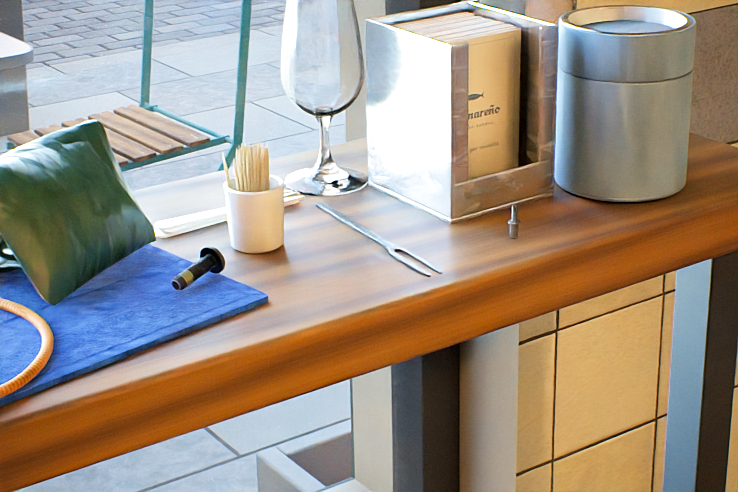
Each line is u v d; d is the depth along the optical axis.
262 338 0.874
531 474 1.499
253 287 0.946
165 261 0.980
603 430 1.544
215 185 1.133
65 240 0.920
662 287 1.529
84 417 0.811
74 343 0.864
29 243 0.907
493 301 0.967
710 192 1.095
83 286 0.943
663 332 1.552
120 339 0.868
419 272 0.962
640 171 1.064
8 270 0.965
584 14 1.103
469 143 1.074
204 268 0.941
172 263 0.976
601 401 1.528
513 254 0.989
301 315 0.904
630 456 1.583
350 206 1.083
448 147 1.024
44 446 0.801
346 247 1.007
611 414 1.543
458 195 1.039
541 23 1.056
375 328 0.915
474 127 1.072
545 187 1.087
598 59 1.041
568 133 1.081
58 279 0.913
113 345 0.860
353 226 1.039
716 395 1.239
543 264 0.984
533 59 1.073
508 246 1.003
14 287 0.944
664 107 1.051
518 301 0.981
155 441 0.844
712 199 1.080
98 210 0.950
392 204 1.085
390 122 1.078
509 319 0.981
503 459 1.497
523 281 0.978
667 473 1.289
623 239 1.023
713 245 1.082
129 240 0.979
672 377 1.255
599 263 1.016
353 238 1.023
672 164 1.074
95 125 0.994
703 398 1.230
